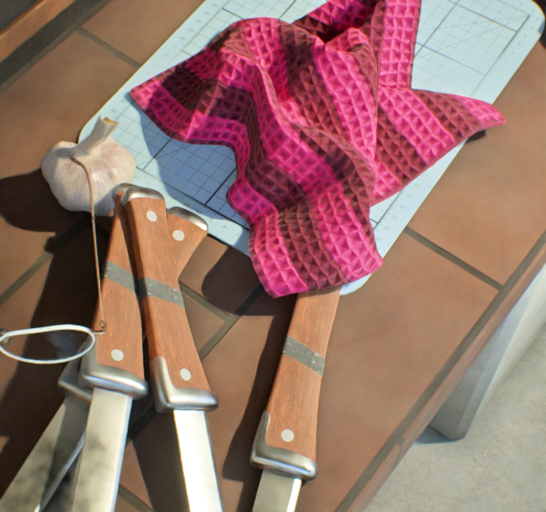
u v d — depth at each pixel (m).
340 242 0.597
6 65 0.701
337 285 0.612
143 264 0.597
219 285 0.635
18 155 0.685
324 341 0.605
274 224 0.628
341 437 0.585
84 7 0.738
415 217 0.663
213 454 0.570
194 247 0.632
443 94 0.685
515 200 0.671
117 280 0.593
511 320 1.110
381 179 0.671
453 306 0.629
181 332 0.591
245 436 0.584
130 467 0.574
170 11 0.754
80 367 0.561
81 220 0.659
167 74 0.716
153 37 0.741
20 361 0.607
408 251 0.650
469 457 1.414
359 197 0.597
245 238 0.650
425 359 0.611
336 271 0.604
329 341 0.616
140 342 0.580
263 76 0.641
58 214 0.661
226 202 0.664
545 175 0.681
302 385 0.588
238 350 0.612
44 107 0.706
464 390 1.286
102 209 0.639
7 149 0.687
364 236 0.597
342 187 0.609
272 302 0.629
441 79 0.720
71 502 0.554
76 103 0.708
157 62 0.725
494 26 0.747
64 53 0.732
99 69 0.725
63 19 0.726
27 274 0.638
